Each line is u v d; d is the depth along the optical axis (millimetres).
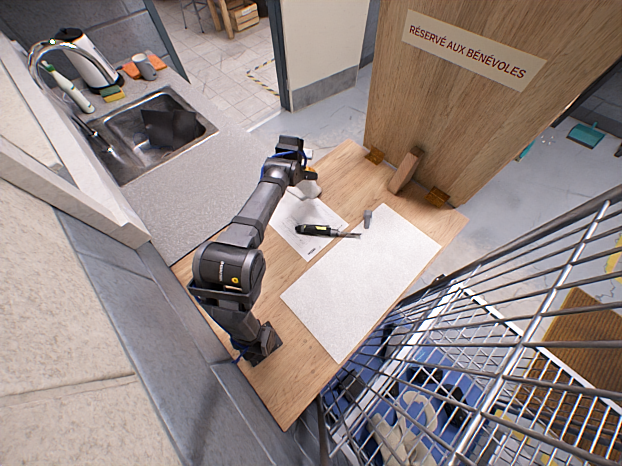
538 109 449
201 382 405
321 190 861
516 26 391
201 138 1005
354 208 830
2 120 593
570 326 1466
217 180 900
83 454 180
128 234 556
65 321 255
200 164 940
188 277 725
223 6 2891
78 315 277
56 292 274
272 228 799
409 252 745
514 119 490
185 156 962
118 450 204
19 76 815
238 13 3104
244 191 874
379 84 681
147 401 272
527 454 1138
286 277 719
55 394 197
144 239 599
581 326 1465
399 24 524
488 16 408
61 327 245
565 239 1739
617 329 1453
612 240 1728
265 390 587
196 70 2860
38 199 388
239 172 917
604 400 582
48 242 328
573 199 1899
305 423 780
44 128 687
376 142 881
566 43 364
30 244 295
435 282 852
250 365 613
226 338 644
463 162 659
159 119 1156
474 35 440
